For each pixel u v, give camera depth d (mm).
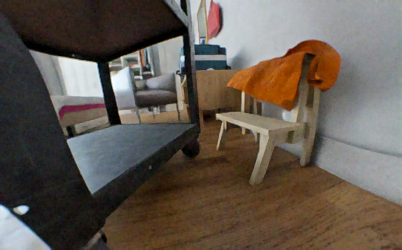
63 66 2704
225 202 354
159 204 364
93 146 389
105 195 168
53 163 109
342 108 353
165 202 371
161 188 436
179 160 637
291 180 405
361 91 301
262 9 599
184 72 835
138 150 326
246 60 870
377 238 210
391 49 255
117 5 305
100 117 2265
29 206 94
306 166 469
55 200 109
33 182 96
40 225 100
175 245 244
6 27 86
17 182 89
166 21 425
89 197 144
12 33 87
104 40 479
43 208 101
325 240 211
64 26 350
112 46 550
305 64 331
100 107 2089
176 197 389
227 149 718
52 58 2989
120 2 296
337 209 267
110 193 177
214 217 308
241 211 317
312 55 310
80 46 482
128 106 1263
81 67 2817
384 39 261
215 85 768
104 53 608
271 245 222
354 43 299
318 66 293
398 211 254
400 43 248
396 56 252
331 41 346
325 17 348
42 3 280
